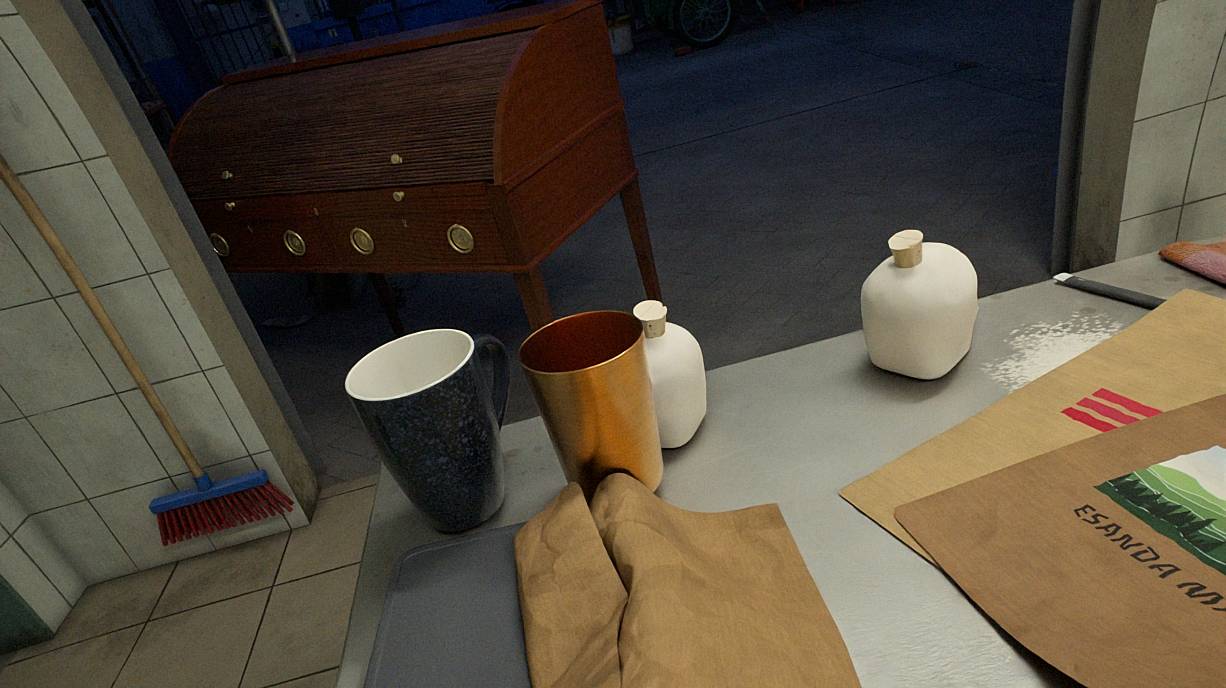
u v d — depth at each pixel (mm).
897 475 457
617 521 412
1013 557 388
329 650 1599
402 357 505
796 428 520
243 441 1855
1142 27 1725
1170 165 1867
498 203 1580
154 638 1754
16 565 1798
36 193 1539
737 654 341
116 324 1680
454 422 451
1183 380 476
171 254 1659
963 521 414
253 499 1872
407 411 437
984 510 418
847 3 7236
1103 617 346
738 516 450
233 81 2213
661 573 371
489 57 1651
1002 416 482
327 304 3346
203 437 1835
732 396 569
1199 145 1854
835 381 557
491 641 416
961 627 364
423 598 456
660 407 502
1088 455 436
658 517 423
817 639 366
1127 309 555
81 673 1716
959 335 513
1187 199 1917
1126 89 1800
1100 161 1931
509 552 473
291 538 1961
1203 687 297
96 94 1547
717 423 544
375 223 1773
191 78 10519
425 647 423
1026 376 514
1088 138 1951
